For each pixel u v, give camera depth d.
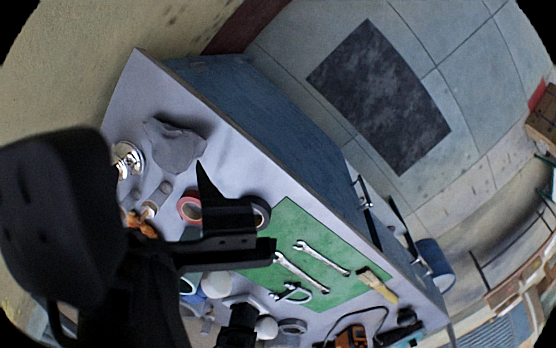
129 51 0.240
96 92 0.237
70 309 0.336
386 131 1.015
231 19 0.467
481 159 1.014
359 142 1.066
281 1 0.654
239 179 0.315
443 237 1.362
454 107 0.893
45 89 0.133
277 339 0.572
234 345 0.378
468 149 0.997
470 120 0.909
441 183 1.135
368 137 1.044
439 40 0.734
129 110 0.268
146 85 0.248
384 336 0.570
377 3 0.702
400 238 1.390
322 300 0.469
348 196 0.501
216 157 0.299
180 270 0.115
